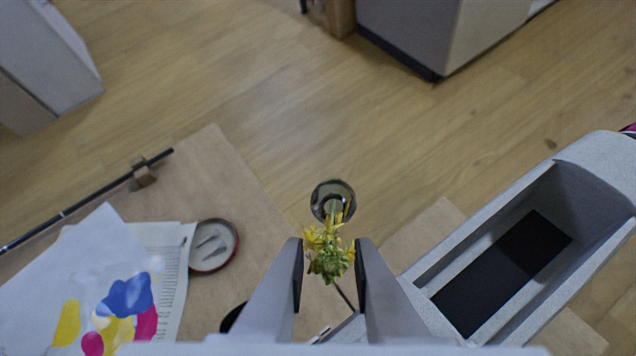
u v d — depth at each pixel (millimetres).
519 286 285
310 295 438
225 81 1937
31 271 518
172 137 1756
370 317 118
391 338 93
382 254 455
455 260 304
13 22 1600
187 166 588
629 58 1592
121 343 437
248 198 533
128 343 75
